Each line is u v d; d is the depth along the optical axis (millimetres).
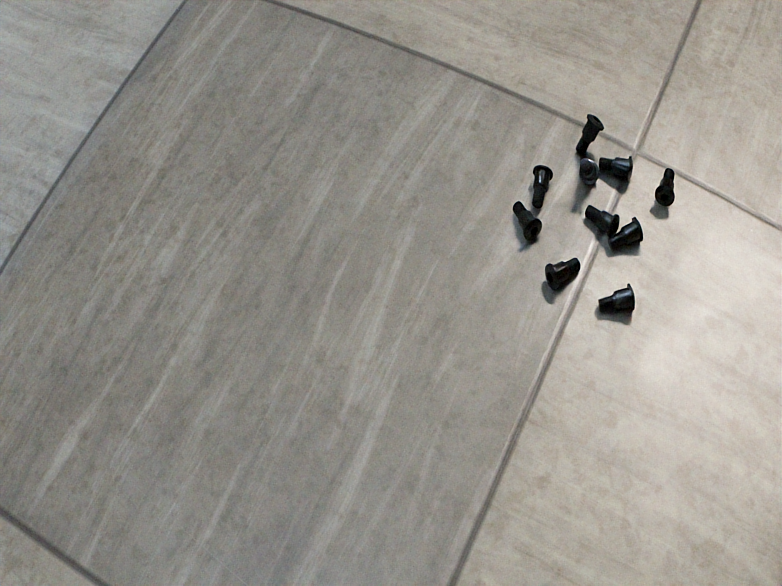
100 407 441
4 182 492
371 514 419
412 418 433
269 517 420
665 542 412
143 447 433
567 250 461
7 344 455
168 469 429
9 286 467
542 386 437
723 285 454
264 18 522
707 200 471
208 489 425
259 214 473
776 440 426
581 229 465
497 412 433
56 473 431
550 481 422
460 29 513
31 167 494
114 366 448
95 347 452
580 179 475
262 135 491
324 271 460
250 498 423
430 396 437
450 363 442
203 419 437
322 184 478
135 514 423
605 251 460
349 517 419
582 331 446
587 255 460
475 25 514
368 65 505
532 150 482
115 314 458
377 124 490
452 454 427
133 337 453
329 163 483
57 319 458
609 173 476
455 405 435
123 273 465
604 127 487
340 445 430
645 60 503
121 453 433
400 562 412
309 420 435
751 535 412
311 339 448
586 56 504
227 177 482
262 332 450
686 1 520
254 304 456
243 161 486
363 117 492
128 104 505
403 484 423
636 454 425
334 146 486
